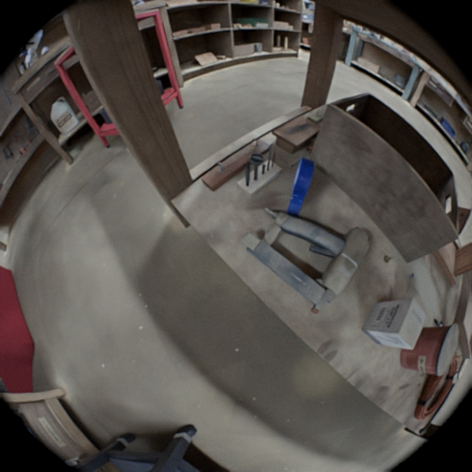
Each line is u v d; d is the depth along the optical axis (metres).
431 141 0.839
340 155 0.354
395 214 0.303
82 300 0.513
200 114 0.864
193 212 0.422
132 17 0.066
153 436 0.299
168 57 0.565
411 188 0.229
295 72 1.163
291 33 1.160
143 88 0.187
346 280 0.288
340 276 0.291
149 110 0.227
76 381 0.366
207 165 0.499
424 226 0.234
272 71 1.157
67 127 0.688
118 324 0.482
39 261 0.593
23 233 0.695
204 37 1.030
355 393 0.334
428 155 0.283
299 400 0.361
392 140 0.389
